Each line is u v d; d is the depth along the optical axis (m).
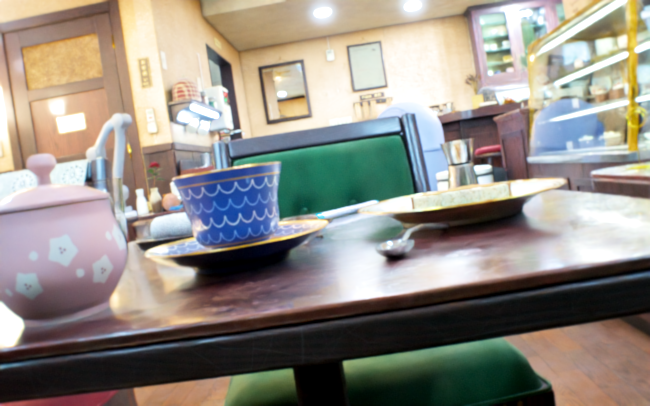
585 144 2.432
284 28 5.820
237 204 0.390
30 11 3.622
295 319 0.254
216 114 4.354
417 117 3.261
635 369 1.514
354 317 0.255
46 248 0.286
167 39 3.833
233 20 5.238
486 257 0.302
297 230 0.465
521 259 0.281
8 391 0.261
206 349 0.256
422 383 0.754
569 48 6.055
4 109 3.650
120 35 3.585
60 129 3.654
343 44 6.424
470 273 0.269
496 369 0.762
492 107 4.458
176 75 3.927
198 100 3.747
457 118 4.509
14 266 0.282
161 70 3.611
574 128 2.592
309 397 0.535
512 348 0.801
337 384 0.543
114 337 0.258
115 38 3.588
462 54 6.363
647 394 1.359
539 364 1.671
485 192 0.487
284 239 0.367
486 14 6.064
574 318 0.249
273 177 0.408
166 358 0.257
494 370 0.762
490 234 0.378
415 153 1.237
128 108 3.605
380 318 0.253
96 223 0.308
